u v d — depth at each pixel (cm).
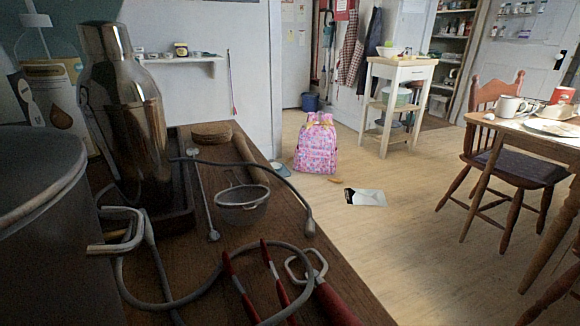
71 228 12.4
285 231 32.8
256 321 20.3
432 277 133.9
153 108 29.8
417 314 116.4
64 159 12.6
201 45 192.4
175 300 24.4
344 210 183.3
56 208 11.3
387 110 236.8
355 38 296.8
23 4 46.6
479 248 151.9
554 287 99.8
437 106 410.8
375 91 289.0
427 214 179.8
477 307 119.5
